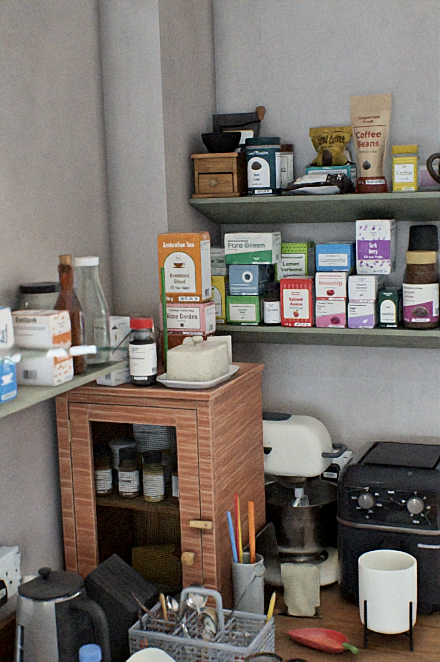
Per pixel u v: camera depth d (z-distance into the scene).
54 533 2.056
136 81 2.173
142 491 1.982
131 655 1.796
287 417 2.284
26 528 1.957
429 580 2.067
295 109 2.376
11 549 1.855
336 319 2.218
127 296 2.262
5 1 1.848
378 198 2.133
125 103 2.191
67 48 2.059
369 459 2.161
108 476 2.007
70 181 2.083
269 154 2.231
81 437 2.004
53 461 2.046
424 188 2.238
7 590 1.838
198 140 2.349
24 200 1.923
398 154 2.115
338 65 2.321
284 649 1.956
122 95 2.191
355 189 2.212
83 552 2.045
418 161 2.131
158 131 2.171
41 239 1.983
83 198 2.136
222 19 2.410
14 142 1.887
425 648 1.939
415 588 1.941
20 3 1.894
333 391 2.448
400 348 2.369
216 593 1.782
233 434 2.006
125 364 1.984
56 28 2.017
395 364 2.379
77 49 2.098
